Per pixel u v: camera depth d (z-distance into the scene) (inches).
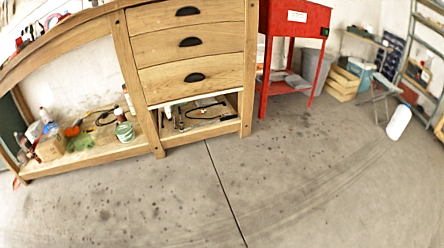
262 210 29.43
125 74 24.78
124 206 29.52
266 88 43.75
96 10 15.33
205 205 30.74
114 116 43.84
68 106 44.08
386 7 50.55
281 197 31.21
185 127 38.02
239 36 27.37
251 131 46.61
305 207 28.84
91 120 43.01
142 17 20.17
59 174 33.57
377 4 52.86
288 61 58.72
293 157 38.93
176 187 33.85
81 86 42.68
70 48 17.95
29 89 31.60
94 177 34.47
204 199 31.75
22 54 11.48
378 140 40.70
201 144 43.41
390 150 36.73
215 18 24.07
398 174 29.51
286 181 34.01
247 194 32.33
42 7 19.27
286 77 50.84
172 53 25.69
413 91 52.82
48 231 19.59
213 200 31.57
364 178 31.47
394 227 19.19
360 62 58.06
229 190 33.22
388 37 59.77
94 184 32.88
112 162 38.59
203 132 39.49
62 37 16.03
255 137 44.77
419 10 26.44
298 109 54.24
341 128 46.14
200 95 32.62
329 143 41.64
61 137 32.49
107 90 47.78
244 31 27.06
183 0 20.60
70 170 32.12
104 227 25.06
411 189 24.35
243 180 34.94
